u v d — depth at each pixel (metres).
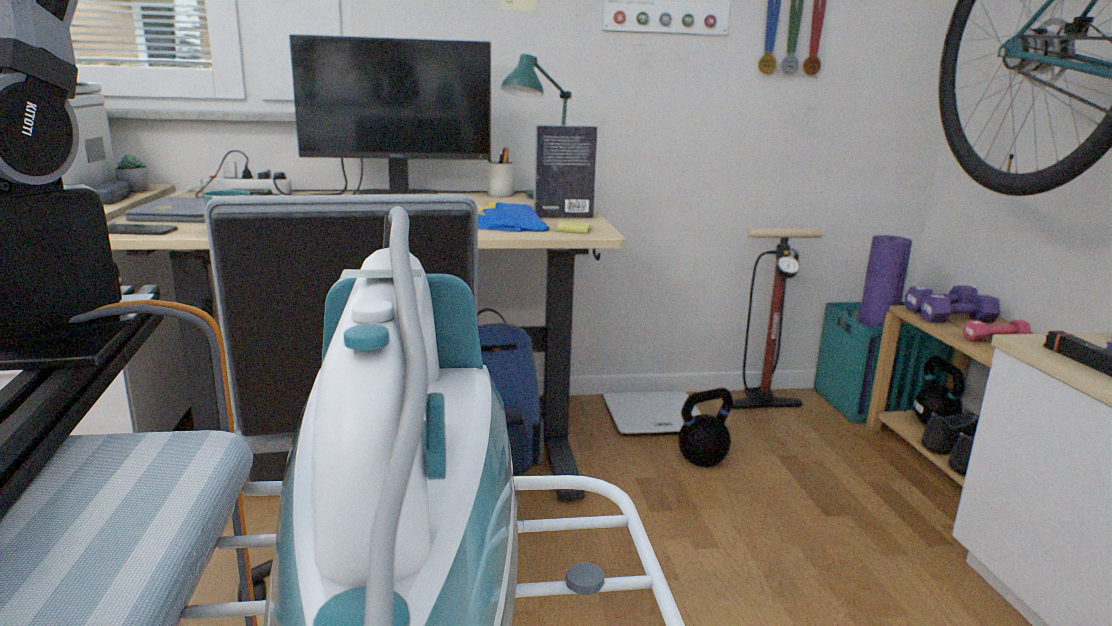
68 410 0.413
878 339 2.410
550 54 2.282
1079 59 1.617
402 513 0.227
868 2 2.364
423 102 2.083
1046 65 1.790
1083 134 1.971
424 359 0.233
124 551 0.317
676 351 2.662
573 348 2.603
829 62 2.408
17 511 0.342
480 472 0.307
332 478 0.221
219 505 0.359
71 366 0.425
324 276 1.206
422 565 0.237
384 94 2.062
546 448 2.225
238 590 1.556
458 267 1.254
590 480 0.427
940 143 2.548
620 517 0.394
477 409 0.348
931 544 1.860
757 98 2.413
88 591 0.293
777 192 2.524
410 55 2.039
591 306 2.563
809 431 2.434
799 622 1.579
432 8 2.196
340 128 2.075
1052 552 1.462
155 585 0.298
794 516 1.960
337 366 0.230
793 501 2.029
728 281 2.603
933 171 2.578
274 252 1.172
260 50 2.184
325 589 0.225
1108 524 1.335
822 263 2.631
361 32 2.190
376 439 0.221
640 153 2.418
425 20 2.204
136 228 1.646
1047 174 1.757
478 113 2.113
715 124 2.421
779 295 2.479
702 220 2.519
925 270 2.640
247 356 1.228
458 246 1.239
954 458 2.046
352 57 2.021
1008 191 1.878
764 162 2.484
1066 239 2.031
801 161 2.501
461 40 2.049
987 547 1.641
